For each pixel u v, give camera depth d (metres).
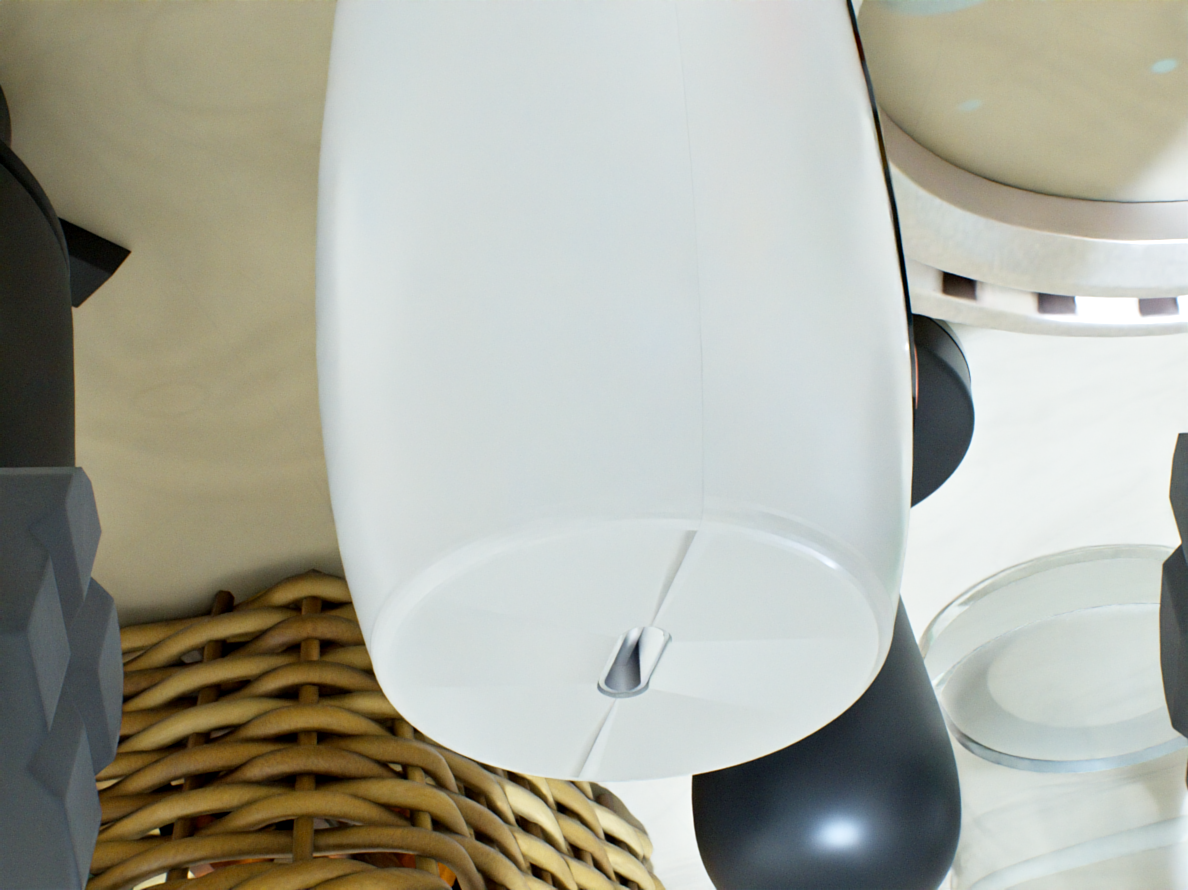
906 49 0.361
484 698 0.185
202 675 0.440
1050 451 0.439
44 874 0.140
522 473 0.170
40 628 0.134
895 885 0.365
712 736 0.191
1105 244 0.384
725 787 0.369
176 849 0.414
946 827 0.368
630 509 0.168
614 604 0.176
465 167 0.182
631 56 0.185
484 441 0.172
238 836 0.413
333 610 0.448
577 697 0.185
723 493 0.170
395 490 0.176
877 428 0.180
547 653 0.180
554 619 0.177
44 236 0.332
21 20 0.349
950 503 0.450
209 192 0.378
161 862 0.414
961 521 0.454
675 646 0.181
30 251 0.326
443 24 0.191
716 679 0.184
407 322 0.179
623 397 0.171
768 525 0.170
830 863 0.361
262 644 0.443
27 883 0.140
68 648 0.139
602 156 0.180
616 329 0.173
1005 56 0.363
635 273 0.175
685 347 0.173
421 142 0.186
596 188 0.178
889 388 0.183
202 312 0.400
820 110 0.190
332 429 0.186
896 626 0.384
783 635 0.180
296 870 0.401
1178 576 0.147
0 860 0.139
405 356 0.179
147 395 0.416
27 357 0.316
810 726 0.190
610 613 0.177
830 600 0.177
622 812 0.532
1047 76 0.367
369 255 0.185
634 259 0.175
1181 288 0.388
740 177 0.181
